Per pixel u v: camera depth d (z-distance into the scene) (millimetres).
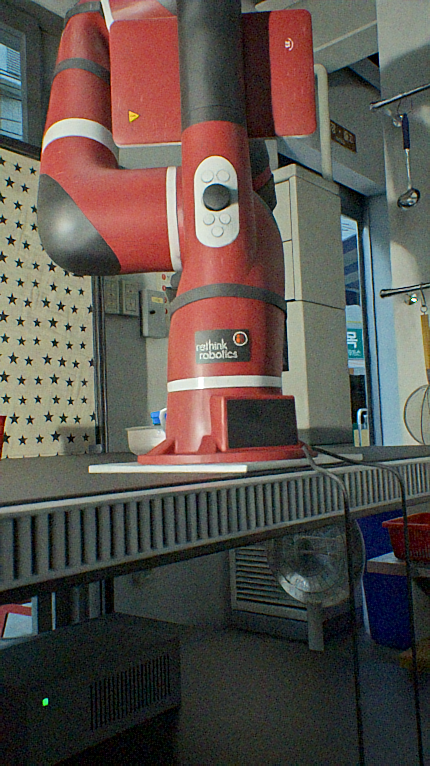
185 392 769
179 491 518
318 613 2073
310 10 3169
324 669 1523
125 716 1250
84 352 2167
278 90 862
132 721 1262
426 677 1453
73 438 2106
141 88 868
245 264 786
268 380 774
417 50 2167
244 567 2696
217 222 785
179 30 840
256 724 1250
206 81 810
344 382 2745
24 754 1096
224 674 1516
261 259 805
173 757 1136
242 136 820
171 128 864
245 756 1129
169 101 865
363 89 4053
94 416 2176
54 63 2407
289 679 1470
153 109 865
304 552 2164
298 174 2611
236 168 804
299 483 644
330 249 2747
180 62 838
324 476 681
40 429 2017
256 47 867
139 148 2592
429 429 2096
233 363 756
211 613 2682
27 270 2029
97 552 458
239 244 787
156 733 1230
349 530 634
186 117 823
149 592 2445
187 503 528
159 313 2537
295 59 865
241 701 1360
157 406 2551
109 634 1404
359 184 4102
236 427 736
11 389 1954
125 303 2430
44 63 2374
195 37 818
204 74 811
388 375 4194
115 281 2402
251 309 775
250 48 867
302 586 2096
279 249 844
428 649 1859
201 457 714
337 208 2817
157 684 1315
